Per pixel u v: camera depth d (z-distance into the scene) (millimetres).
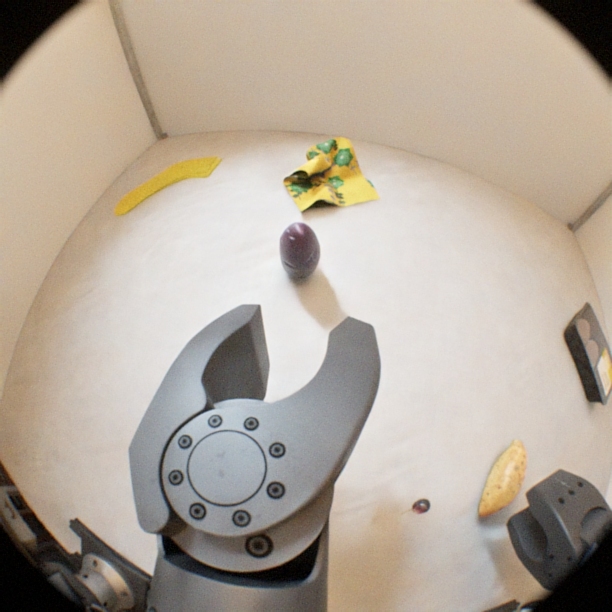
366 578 149
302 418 68
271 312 305
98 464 200
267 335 292
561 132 234
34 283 314
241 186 421
